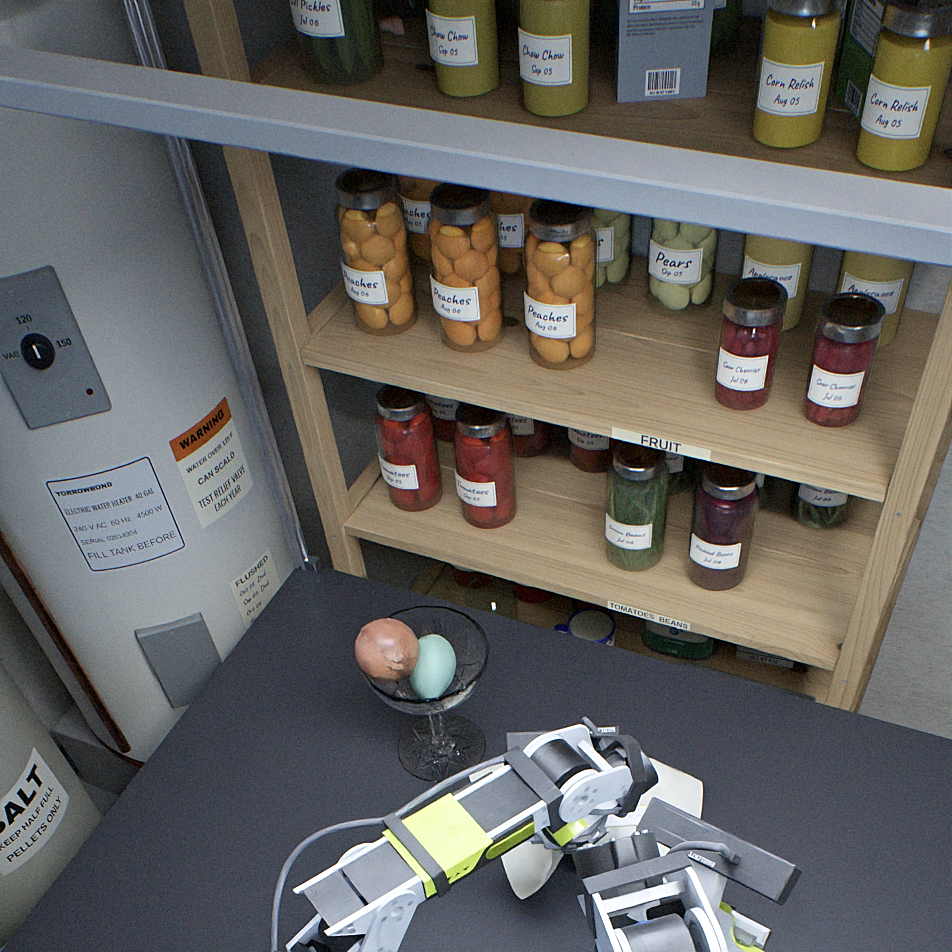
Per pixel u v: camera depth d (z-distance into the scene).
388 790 1.357
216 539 1.731
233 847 1.323
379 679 1.201
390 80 1.150
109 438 1.504
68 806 1.836
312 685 1.456
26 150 1.207
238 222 1.707
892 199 0.467
